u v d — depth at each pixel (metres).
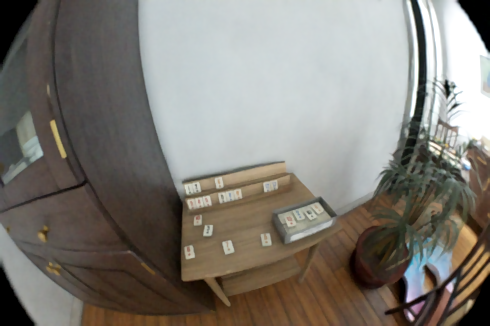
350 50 0.513
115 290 0.283
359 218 1.098
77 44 0.089
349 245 0.910
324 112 0.641
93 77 0.153
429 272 0.415
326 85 0.578
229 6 0.346
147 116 0.419
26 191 0.078
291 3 0.371
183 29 0.354
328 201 0.991
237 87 0.502
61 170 0.109
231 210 0.559
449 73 0.539
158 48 0.361
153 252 0.284
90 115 0.158
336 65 0.540
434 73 0.780
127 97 0.289
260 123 0.590
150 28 0.315
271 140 0.639
